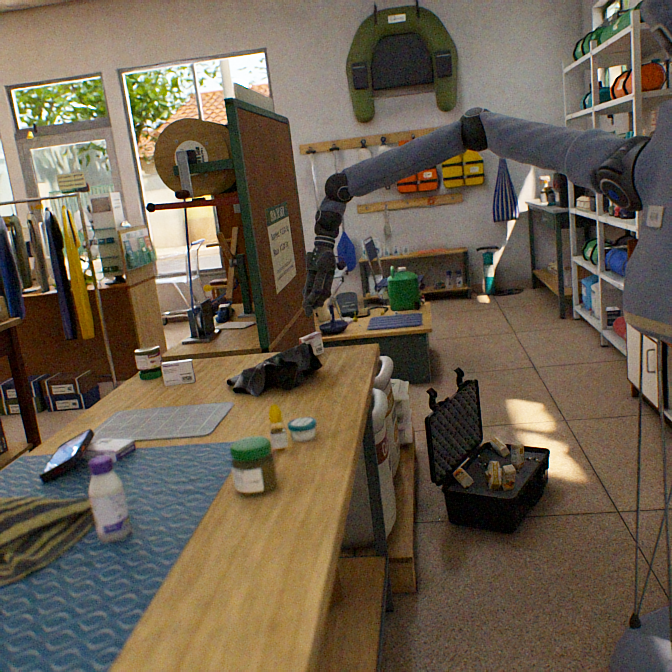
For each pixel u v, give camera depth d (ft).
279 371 5.581
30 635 2.820
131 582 3.122
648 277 4.678
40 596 3.097
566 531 8.501
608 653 6.380
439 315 21.493
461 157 23.146
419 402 13.792
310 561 3.125
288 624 2.698
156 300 19.303
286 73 23.382
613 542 8.145
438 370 15.777
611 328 16.040
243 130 7.398
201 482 4.110
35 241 15.629
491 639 6.755
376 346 6.827
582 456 10.508
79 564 3.335
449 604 7.369
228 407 5.444
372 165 6.494
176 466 4.399
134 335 17.946
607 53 14.746
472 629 6.932
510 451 9.951
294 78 23.390
